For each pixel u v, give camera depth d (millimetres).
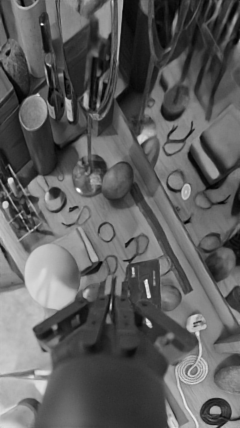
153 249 482
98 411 54
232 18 189
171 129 301
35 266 338
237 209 276
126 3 265
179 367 502
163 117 303
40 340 120
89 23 256
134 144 431
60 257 336
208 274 436
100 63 278
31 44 421
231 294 364
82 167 468
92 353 101
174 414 522
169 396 519
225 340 460
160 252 481
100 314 112
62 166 489
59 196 489
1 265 1046
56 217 506
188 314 489
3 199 453
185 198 343
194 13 211
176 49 242
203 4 201
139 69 297
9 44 415
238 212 277
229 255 325
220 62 213
